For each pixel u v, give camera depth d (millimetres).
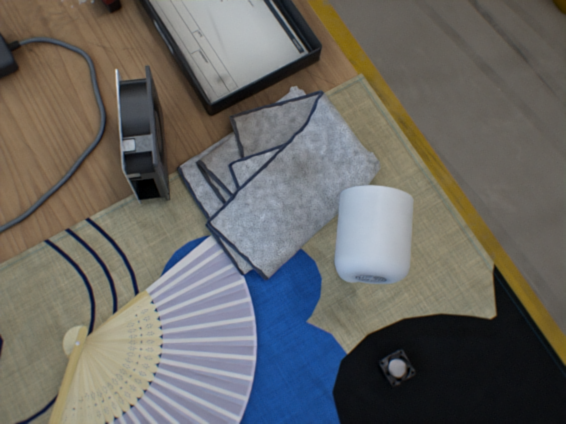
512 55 1951
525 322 810
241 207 823
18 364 783
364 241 643
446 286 822
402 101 1897
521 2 2010
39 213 842
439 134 1867
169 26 925
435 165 1837
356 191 666
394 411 774
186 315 798
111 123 883
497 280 826
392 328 804
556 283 1739
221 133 882
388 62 1936
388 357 794
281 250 812
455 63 1939
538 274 1746
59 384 777
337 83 909
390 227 647
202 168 852
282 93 903
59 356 787
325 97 860
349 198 670
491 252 1762
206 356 784
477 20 1987
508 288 823
